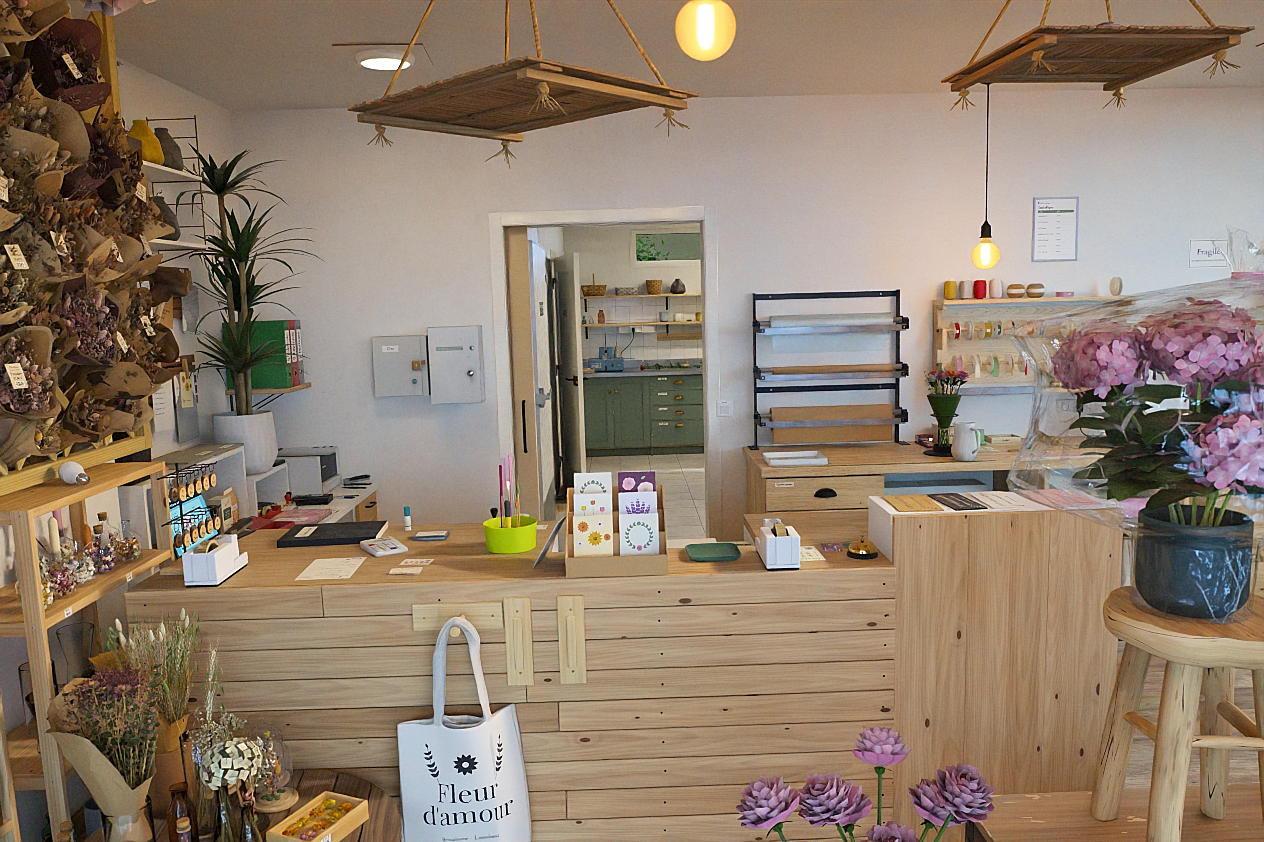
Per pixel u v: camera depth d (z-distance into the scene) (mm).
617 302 10526
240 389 4096
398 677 2525
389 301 4758
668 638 2523
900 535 2521
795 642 2530
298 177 4668
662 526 2631
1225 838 1558
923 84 4476
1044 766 2618
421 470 4877
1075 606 2557
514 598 2486
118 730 1955
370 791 2431
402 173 4675
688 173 4700
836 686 2550
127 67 3624
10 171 2204
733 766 2575
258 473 4164
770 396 4858
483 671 2526
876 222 4749
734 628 2522
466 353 4671
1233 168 4744
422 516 4909
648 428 10059
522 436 4943
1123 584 4476
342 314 4762
